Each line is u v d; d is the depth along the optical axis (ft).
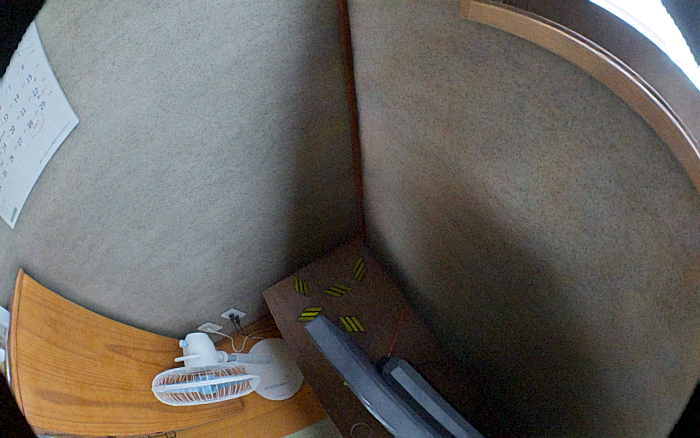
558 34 0.275
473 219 1.125
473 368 2.028
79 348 0.700
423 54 0.799
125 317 1.547
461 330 1.904
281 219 2.106
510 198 0.830
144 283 1.509
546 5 0.302
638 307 0.314
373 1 0.776
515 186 0.776
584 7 0.183
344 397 1.725
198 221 1.531
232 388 2.726
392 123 1.326
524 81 0.502
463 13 0.494
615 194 0.369
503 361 1.399
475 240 1.189
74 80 0.323
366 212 2.702
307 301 2.286
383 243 2.731
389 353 1.914
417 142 1.221
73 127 0.460
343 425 1.564
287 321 2.176
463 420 0.736
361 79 1.317
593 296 0.543
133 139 0.822
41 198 0.425
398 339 2.000
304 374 1.867
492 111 0.693
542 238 0.745
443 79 0.803
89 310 1.042
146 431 0.840
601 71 0.228
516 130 0.644
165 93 0.796
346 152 1.957
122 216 1.035
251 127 1.293
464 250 1.333
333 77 1.341
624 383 0.314
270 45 0.961
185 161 1.156
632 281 0.347
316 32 1.030
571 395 0.699
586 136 0.400
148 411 1.050
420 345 1.942
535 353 1.000
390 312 2.157
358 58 1.199
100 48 0.345
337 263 2.503
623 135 0.272
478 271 1.289
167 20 0.518
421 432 0.479
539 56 0.398
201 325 2.584
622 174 0.323
